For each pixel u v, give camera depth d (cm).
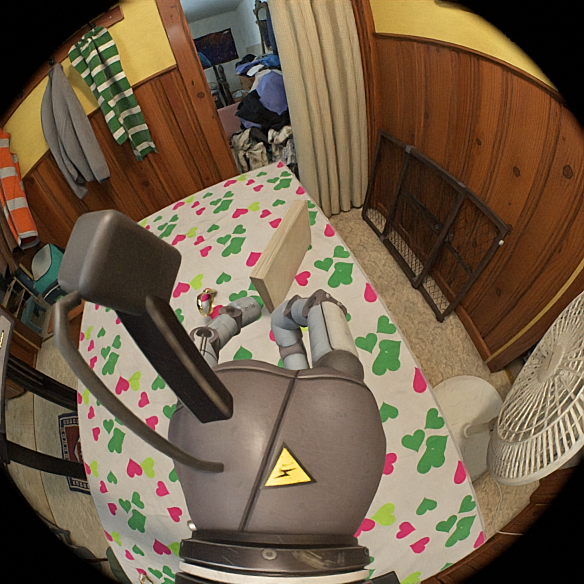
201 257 55.3
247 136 162.4
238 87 335.3
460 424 78.9
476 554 32.3
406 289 123.2
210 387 5.9
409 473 26.0
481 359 94.4
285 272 41.9
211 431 6.1
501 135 45.1
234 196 66.4
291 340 17.7
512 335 71.7
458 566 31.8
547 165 32.8
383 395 33.3
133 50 46.7
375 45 69.0
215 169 107.4
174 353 5.3
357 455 6.2
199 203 68.3
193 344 5.9
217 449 5.7
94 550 48.6
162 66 59.6
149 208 109.9
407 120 87.1
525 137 35.8
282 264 39.9
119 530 22.7
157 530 24.1
